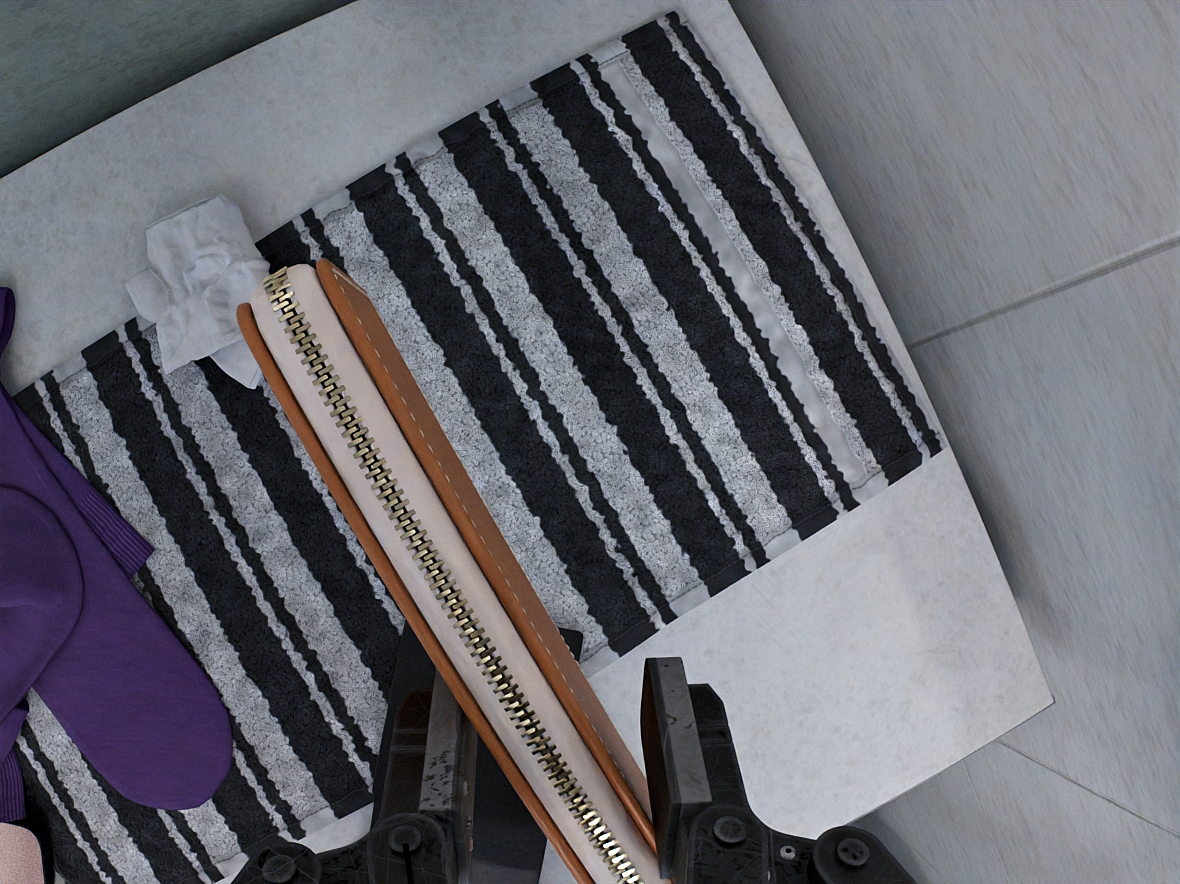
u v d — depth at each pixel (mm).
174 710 373
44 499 372
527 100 403
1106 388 322
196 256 372
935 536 407
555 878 386
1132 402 309
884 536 406
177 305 370
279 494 385
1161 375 287
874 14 358
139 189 393
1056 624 440
